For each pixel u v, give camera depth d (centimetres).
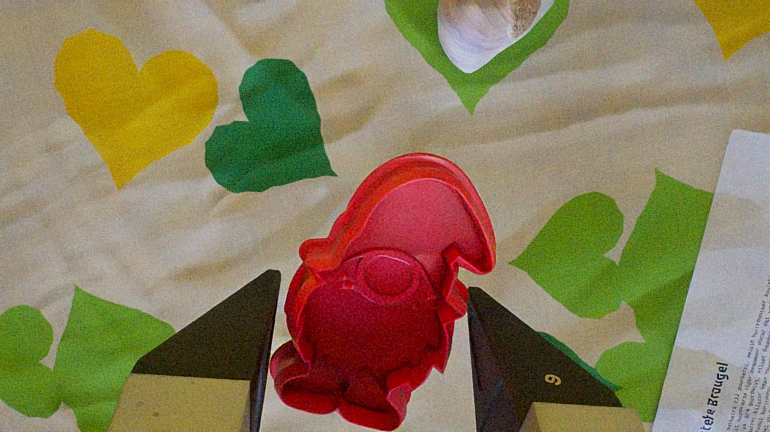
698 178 31.8
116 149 33.3
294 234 33.5
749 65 30.8
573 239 32.7
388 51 31.7
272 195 33.2
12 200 34.1
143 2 32.0
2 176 33.9
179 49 32.3
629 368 33.6
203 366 12.9
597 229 32.5
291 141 32.7
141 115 33.0
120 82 32.8
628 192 32.1
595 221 32.4
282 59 32.1
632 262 32.7
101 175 33.6
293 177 33.0
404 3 31.3
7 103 33.3
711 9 30.5
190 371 12.6
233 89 32.5
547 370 14.5
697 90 31.1
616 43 31.0
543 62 31.4
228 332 14.2
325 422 35.1
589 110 31.6
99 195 33.8
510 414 13.4
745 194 31.7
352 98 32.2
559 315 33.3
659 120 31.5
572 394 13.7
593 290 33.0
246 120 32.7
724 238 32.1
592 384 14.2
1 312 35.2
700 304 32.7
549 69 31.4
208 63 32.3
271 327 15.7
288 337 34.4
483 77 31.6
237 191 33.3
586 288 33.0
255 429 13.7
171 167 33.3
